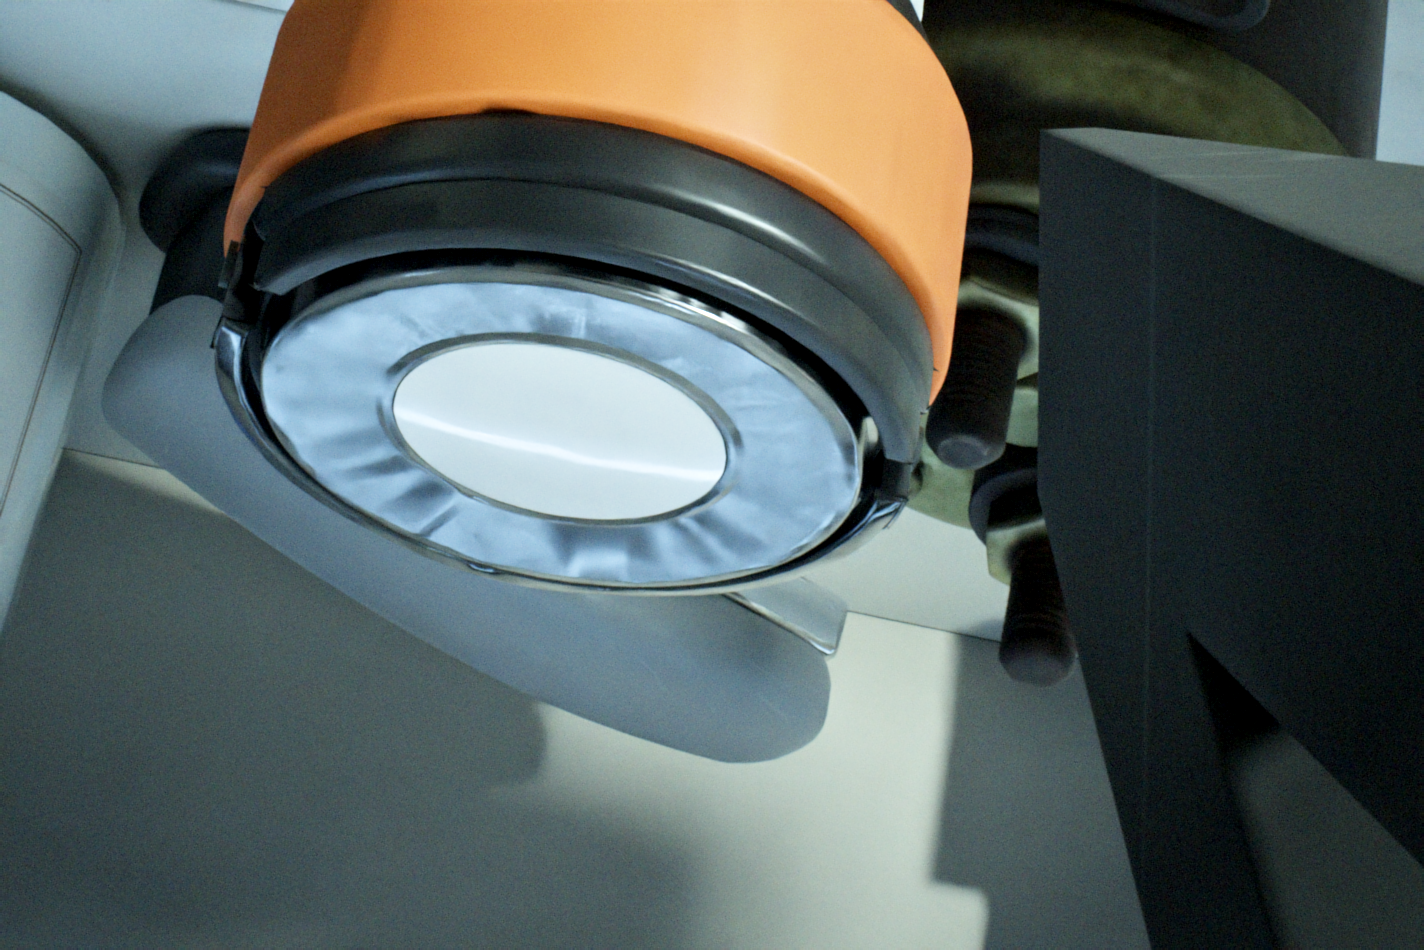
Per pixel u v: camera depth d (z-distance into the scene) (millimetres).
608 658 482
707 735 497
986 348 317
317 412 220
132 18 471
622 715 495
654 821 553
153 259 523
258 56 474
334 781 549
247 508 481
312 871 540
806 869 552
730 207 202
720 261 200
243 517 483
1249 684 64
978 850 558
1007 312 319
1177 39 329
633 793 555
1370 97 353
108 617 561
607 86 204
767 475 217
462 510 228
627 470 219
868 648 577
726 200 203
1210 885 68
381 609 488
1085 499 81
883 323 209
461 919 538
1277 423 61
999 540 343
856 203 208
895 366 209
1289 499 61
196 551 570
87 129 496
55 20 474
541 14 208
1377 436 54
